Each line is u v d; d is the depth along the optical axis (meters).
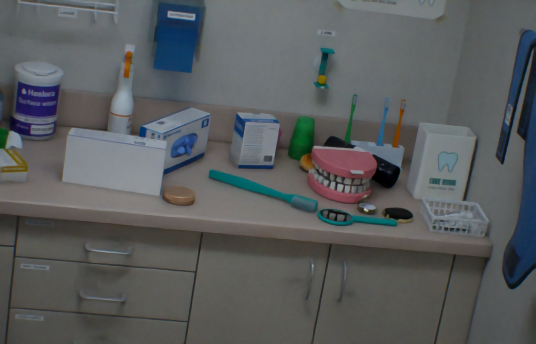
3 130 3.645
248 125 3.816
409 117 4.107
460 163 3.841
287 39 3.967
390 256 3.650
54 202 3.443
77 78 3.917
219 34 3.932
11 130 3.816
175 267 3.571
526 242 3.121
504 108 3.668
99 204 3.476
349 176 3.715
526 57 3.251
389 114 4.094
